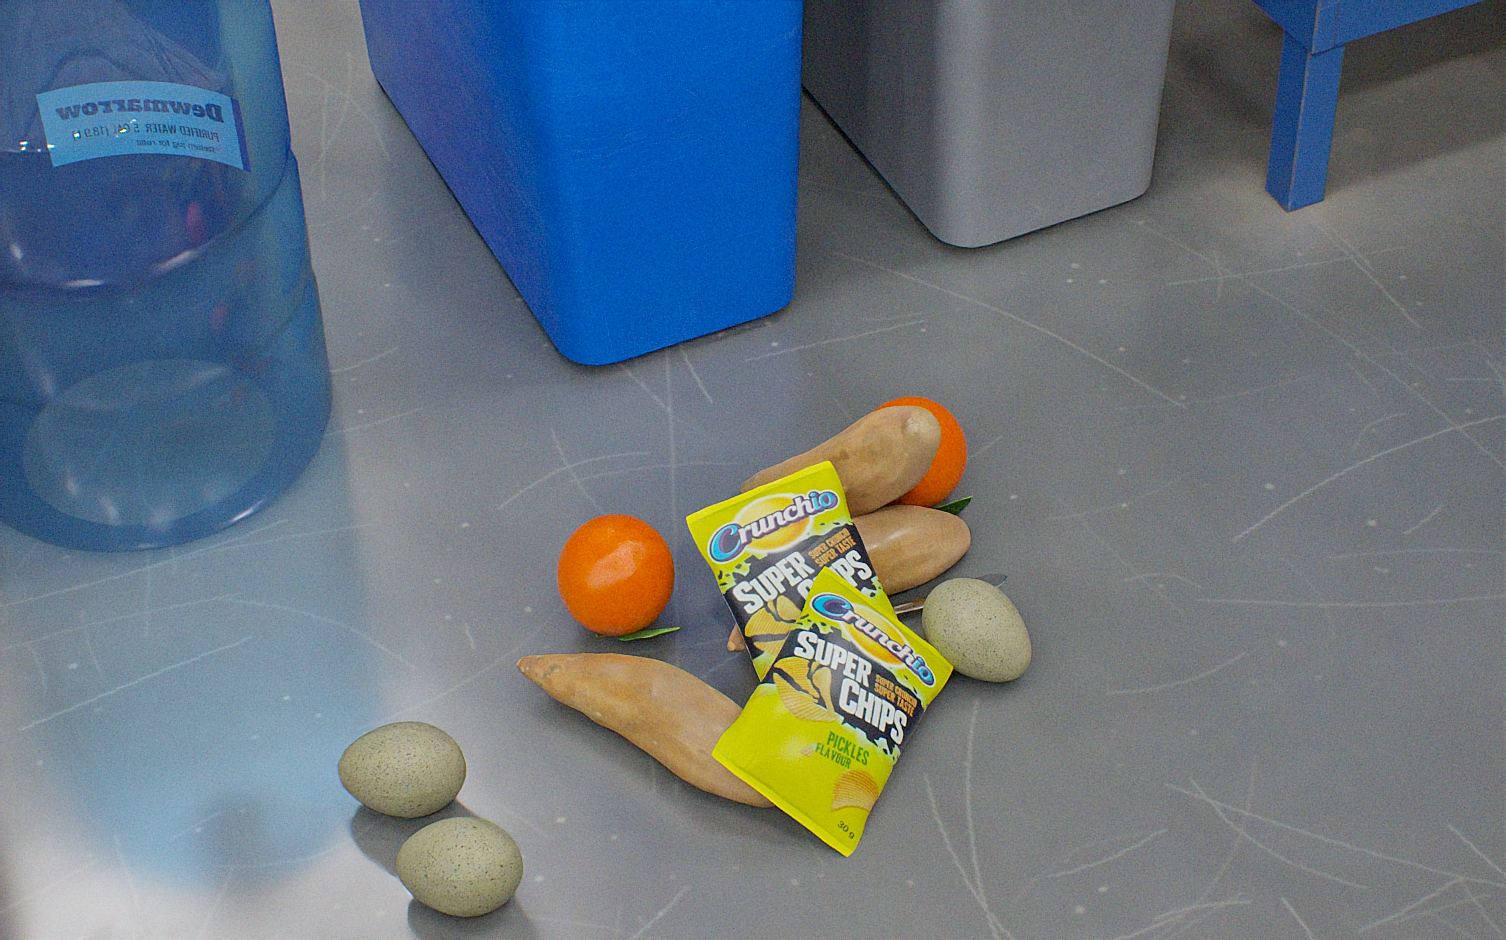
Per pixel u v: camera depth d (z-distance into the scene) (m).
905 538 1.855
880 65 2.140
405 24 2.165
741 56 1.918
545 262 2.010
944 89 2.050
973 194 2.109
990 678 1.803
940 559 1.873
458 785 1.726
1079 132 2.112
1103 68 2.080
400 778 1.707
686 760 1.736
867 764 1.730
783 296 2.088
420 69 2.169
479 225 2.162
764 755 1.709
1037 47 2.036
